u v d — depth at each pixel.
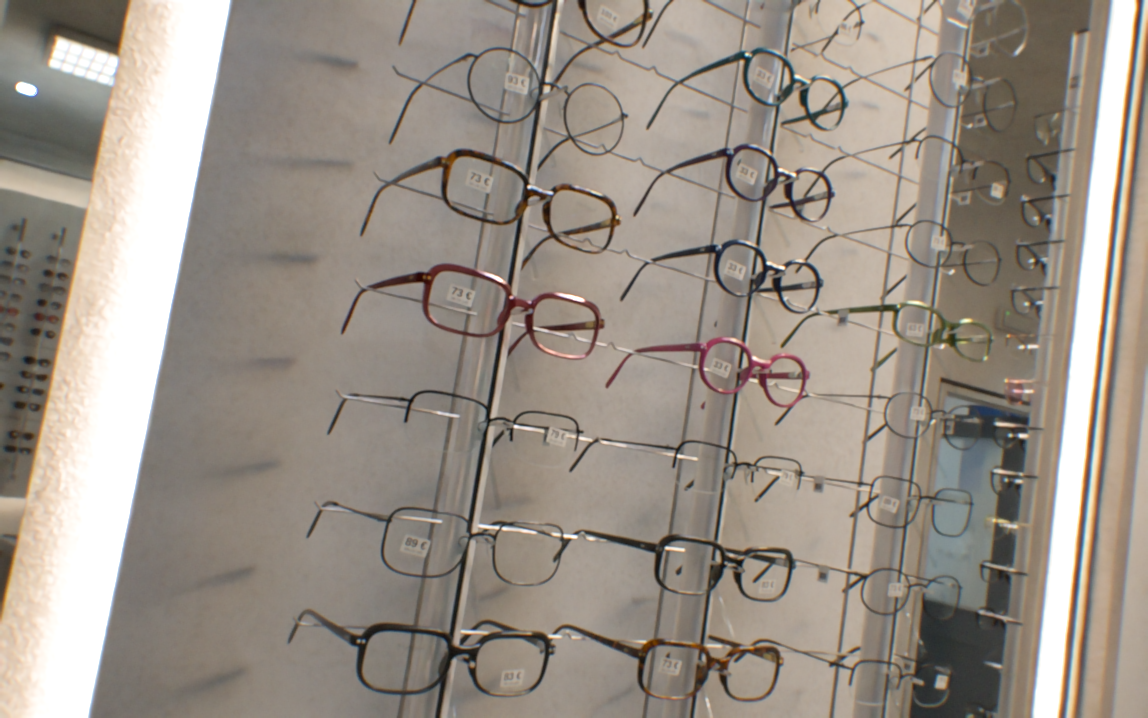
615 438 0.914
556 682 0.881
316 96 0.769
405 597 0.807
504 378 0.853
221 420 0.732
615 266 0.914
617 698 0.915
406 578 0.807
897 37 1.111
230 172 0.735
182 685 0.718
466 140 0.835
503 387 0.853
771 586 0.791
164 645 0.712
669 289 0.946
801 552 1.036
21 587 0.745
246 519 0.741
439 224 0.822
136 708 0.703
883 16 1.099
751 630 1.000
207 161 0.727
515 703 0.859
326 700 0.773
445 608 0.670
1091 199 1.459
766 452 1.011
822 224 1.052
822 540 1.051
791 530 1.028
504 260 0.692
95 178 0.771
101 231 0.773
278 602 0.754
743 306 0.806
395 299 0.802
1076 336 1.440
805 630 1.038
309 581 0.766
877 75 1.094
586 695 0.897
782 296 0.796
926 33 1.136
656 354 0.938
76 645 0.764
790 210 1.028
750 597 0.779
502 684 0.666
